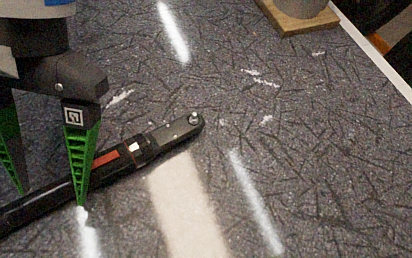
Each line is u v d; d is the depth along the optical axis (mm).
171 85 390
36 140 325
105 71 389
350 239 310
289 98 404
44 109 347
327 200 330
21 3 158
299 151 360
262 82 414
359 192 341
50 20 180
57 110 348
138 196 306
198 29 457
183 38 441
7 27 166
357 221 321
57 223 282
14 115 242
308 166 351
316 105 404
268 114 385
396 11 1397
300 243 301
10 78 196
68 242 275
